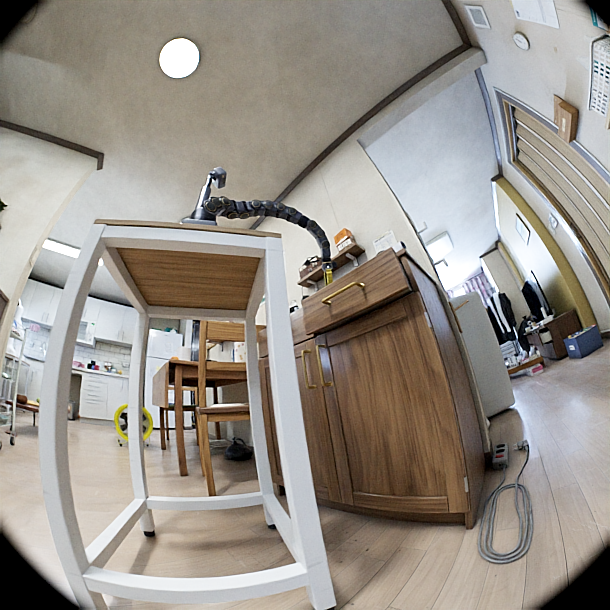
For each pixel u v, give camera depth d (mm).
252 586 121
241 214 856
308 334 720
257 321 1837
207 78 983
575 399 474
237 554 280
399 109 1233
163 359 3037
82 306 261
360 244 1213
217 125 1325
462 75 912
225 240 424
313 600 121
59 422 150
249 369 682
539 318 1890
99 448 940
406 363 499
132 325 3133
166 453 1251
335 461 544
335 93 1245
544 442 382
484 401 955
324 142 1626
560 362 1153
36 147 652
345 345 654
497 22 372
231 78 1030
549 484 199
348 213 1344
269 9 645
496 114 1193
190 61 811
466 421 423
